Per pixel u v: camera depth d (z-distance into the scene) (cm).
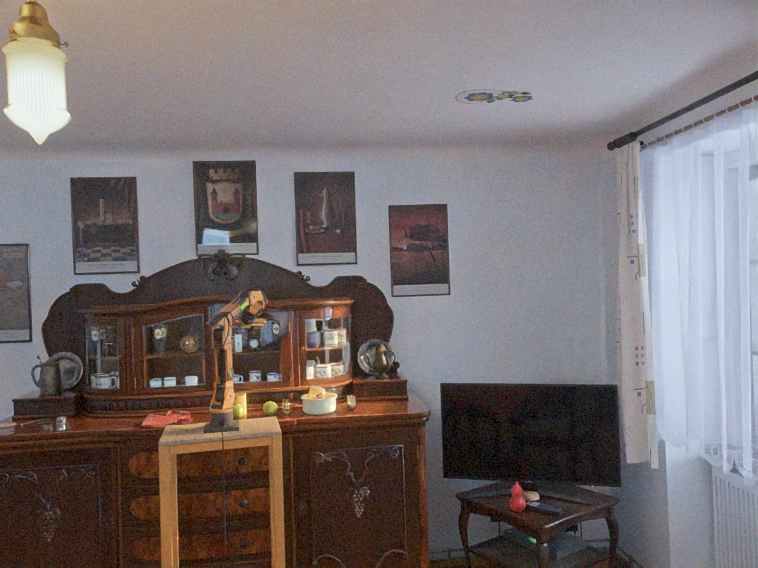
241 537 295.8
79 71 225.2
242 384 325.6
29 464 292.7
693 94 276.0
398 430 309.4
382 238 371.7
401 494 308.4
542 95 271.8
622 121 322.4
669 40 214.6
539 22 195.1
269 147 354.1
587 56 226.7
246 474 296.9
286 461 301.5
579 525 382.6
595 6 185.3
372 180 371.1
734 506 299.7
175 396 321.1
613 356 374.4
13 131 305.8
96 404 324.5
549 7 184.7
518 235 379.3
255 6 177.4
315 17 185.7
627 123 326.4
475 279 376.7
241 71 229.7
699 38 213.9
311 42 204.4
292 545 302.4
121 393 321.2
